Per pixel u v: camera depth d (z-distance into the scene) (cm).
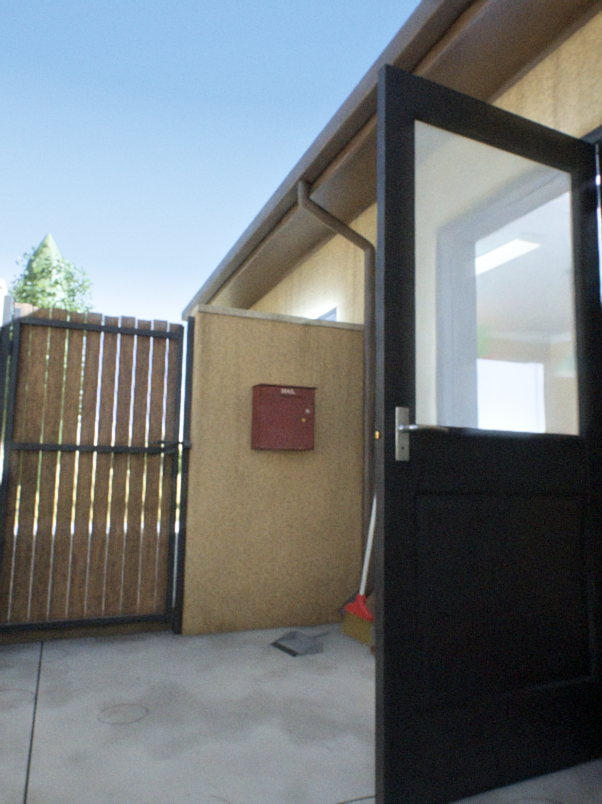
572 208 212.6
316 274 465.5
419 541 167.9
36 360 313.9
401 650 160.4
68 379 318.9
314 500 356.6
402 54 249.1
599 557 199.3
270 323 357.8
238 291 574.2
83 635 315.6
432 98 185.3
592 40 225.5
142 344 335.4
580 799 167.0
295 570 347.6
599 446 204.8
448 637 168.4
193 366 340.7
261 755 188.1
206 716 216.8
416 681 162.2
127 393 329.6
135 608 319.6
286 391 341.4
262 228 429.1
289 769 179.7
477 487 178.2
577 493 198.7
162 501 330.6
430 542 168.8
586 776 179.8
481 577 176.0
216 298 585.5
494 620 176.6
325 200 378.7
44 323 314.6
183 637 317.6
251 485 342.9
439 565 169.5
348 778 175.1
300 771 178.6
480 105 194.6
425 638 165.2
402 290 172.6
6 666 267.6
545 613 186.2
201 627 324.1
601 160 216.2
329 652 296.1
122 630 323.0
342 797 165.0
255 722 212.4
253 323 353.7
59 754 186.7
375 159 328.3
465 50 243.4
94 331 326.4
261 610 337.5
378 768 156.2
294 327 363.4
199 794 165.1
